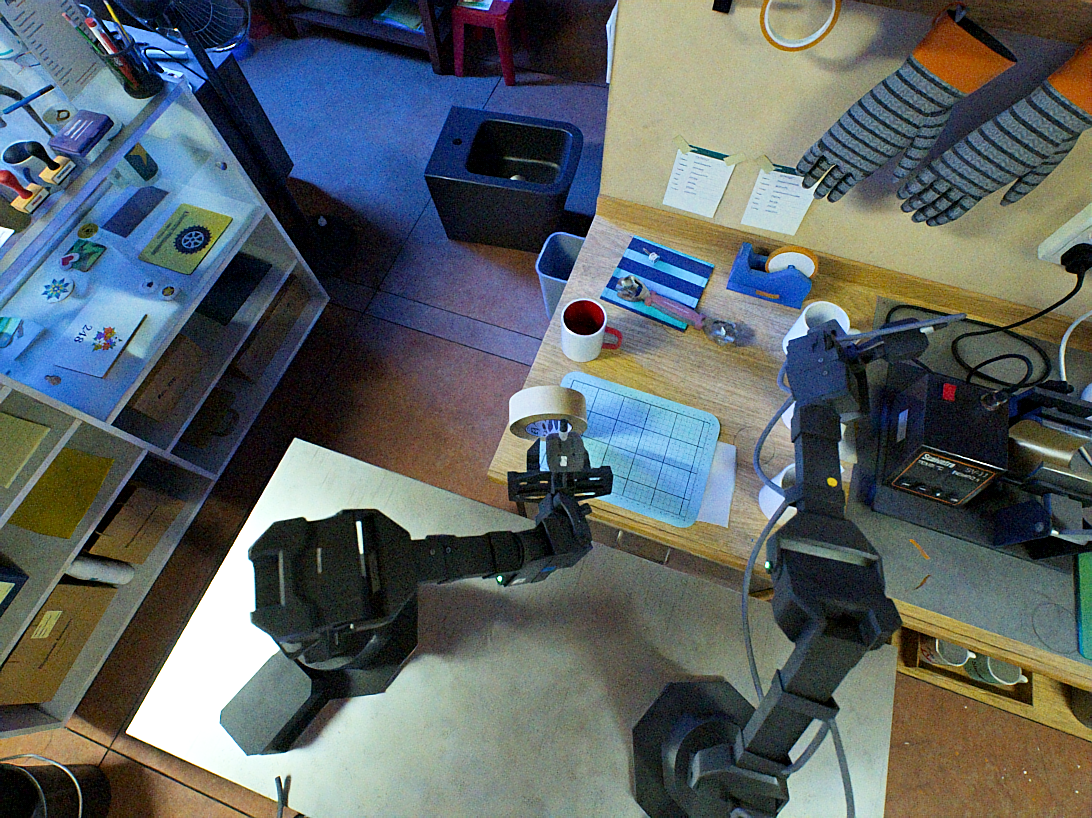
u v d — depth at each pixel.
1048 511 0.781
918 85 0.689
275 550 0.436
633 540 1.046
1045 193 0.816
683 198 1.057
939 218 0.841
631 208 1.107
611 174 1.069
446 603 0.828
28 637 1.364
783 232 1.046
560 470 0.682
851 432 0.952
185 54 1.831
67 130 1.117
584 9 2.818
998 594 0.843
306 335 1.945
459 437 1.874
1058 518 0.772
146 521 1.571
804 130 0.858
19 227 1.289
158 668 1.592
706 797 0.612
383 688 0.783
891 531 0.883
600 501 0.909
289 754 0.751
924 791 1.456
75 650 1.504
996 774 1.469
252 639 0.810
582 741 0.754
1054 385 0.860
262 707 0.727
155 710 0.774
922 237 0.954
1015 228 0.881
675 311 1.020
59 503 1.383
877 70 0.748
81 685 1.486
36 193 1.050
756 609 0.821
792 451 0.941
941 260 0.983
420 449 1.857
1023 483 0.870
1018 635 0.820
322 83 2.607
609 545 1.180
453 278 2.142
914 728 1.514
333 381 1.965
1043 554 0.826
